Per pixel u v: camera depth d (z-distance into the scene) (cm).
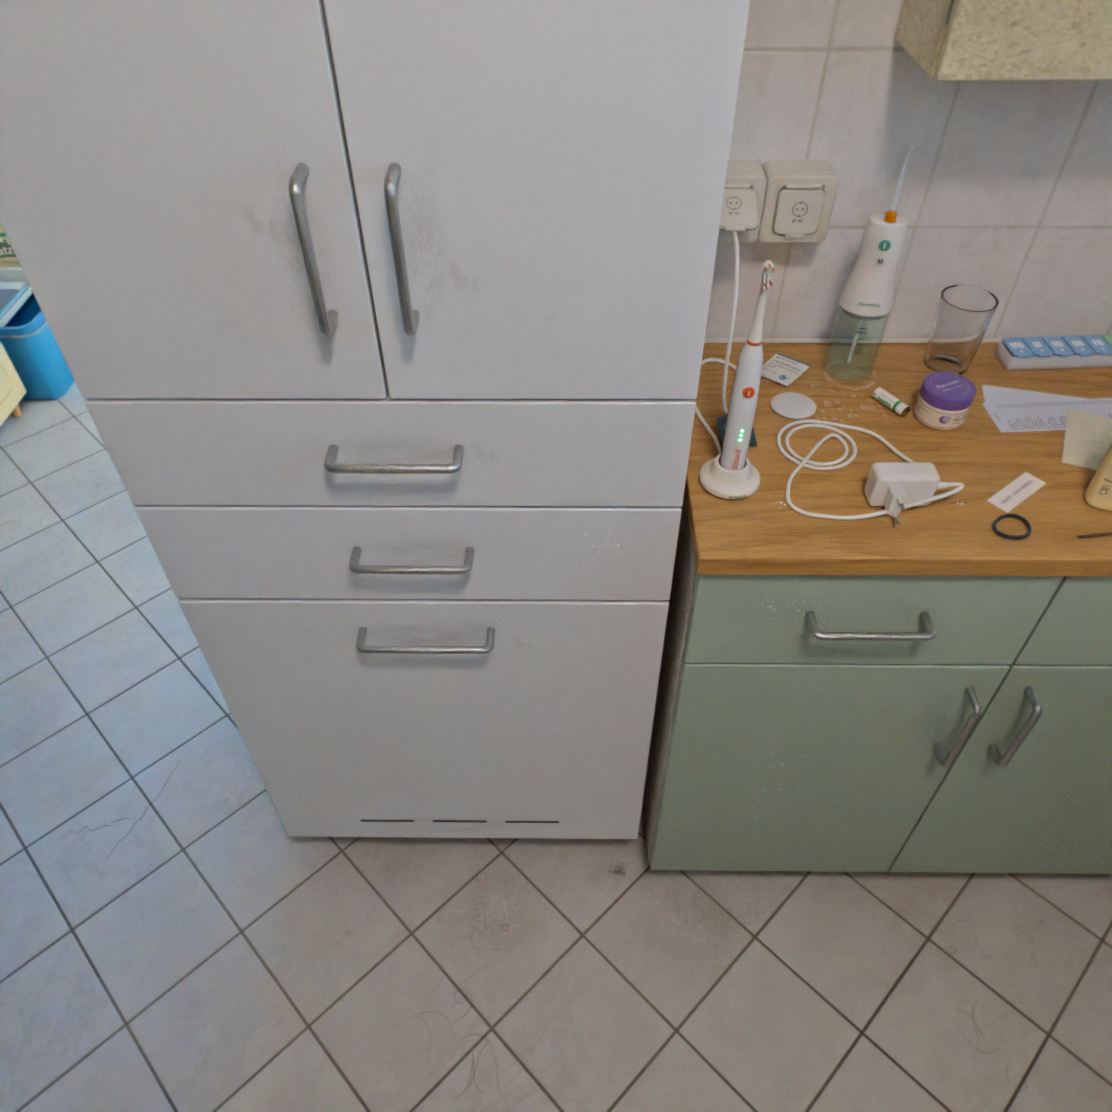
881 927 147.1
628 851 156.9
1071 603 96.3
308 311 77.5
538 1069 132.5
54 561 209.6
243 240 72.9
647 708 120.3
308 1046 134.9
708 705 111.0
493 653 112.0
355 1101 129.7
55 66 63.6
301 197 66.8
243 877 154.0
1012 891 151.3
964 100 98.4
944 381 104.7
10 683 184.2
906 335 119.8
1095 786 123.9
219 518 95.7
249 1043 135.3
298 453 89.0
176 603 199.8
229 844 158.4
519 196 70.0
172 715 178.2
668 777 123.6
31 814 162.9
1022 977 141.3
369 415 85.5
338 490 92.5
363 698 119.5
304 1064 133.2
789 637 101.1
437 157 67.9
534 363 81.1
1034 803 127.5
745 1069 132.3
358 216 72.5
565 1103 129.3
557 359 80.7
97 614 197.6
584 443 87.7
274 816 162.2
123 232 72.5
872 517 94.6
